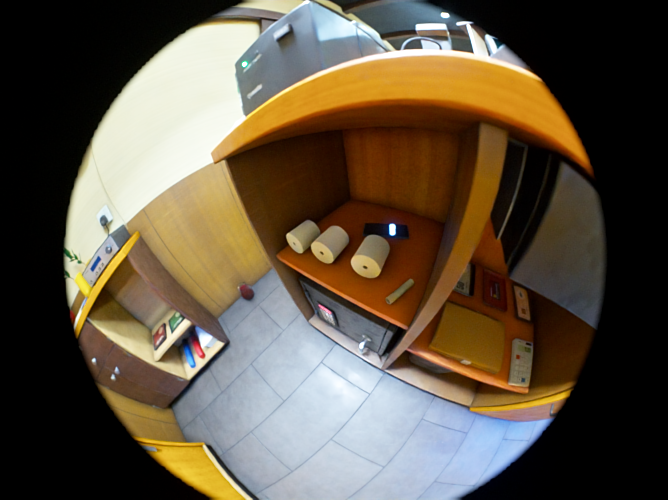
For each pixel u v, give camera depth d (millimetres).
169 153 394
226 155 204
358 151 539
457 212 142
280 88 90
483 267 465
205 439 282
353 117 121
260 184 370
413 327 224
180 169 488
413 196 527
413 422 406
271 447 353
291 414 509
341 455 333
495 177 59
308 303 745
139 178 305
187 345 655
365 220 572
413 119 124
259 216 406
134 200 320
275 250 494
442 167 389
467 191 90
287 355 757
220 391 563
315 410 526
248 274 1108
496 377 196
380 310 317
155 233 482
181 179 517
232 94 473
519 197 69
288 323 907
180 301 539
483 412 241
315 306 699
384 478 195
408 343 269
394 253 431
